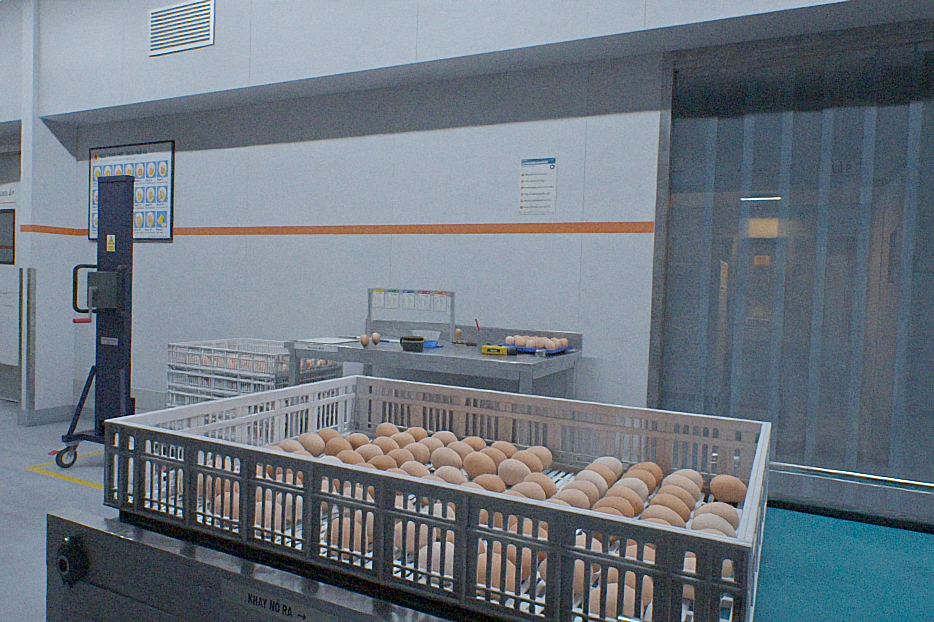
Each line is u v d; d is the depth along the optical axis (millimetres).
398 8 3406
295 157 4122
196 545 768
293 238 4140
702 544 535
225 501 823
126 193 3750
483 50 3189
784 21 2700
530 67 3373
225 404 1045
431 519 651
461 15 3241
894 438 4463
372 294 3731
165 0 4203
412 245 3741
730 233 6864
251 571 705
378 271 3850
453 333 3486
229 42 3955
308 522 717
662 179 3101
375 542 685
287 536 737
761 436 915
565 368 3052
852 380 6383
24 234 4879
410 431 1243
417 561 661
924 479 4314
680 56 3055
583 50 3107
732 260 6854
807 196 6006
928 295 6506
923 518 955
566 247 3326
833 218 6434
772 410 5858
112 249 3812
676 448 4931
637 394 3175
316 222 4054
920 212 6524
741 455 1028
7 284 5783
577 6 2973
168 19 4176
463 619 647
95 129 5013
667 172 3090
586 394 3291
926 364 6380
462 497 635
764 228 6716
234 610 703
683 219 7076
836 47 2798
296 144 4116
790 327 6944
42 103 4817
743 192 5903
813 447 5123
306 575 731
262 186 4251
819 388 6513
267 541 752
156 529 848
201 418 1006
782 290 6643
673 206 7029
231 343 4400
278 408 1158
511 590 654
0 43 5049
